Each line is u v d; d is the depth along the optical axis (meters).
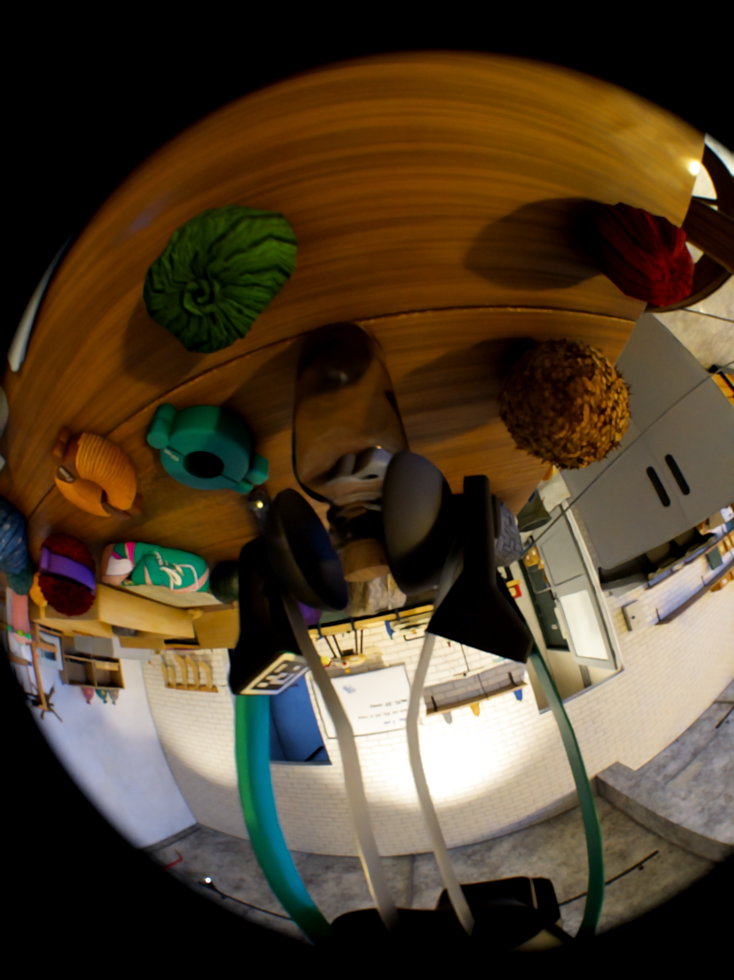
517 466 0.272
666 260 0.053
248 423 0.131
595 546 1.063
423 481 0.066
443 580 0.064
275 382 0.116
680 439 0.794
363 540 0.074
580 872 0.567
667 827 0.525
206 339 0.052
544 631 5.363
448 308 0.110
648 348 0.858
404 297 0.098
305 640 0.062
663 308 0.277
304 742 4.214
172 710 1.698
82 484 0.079
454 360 0.138
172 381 0.085
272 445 0.153
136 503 0.123
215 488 0.138
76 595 0.099
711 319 0.844
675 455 0.813
